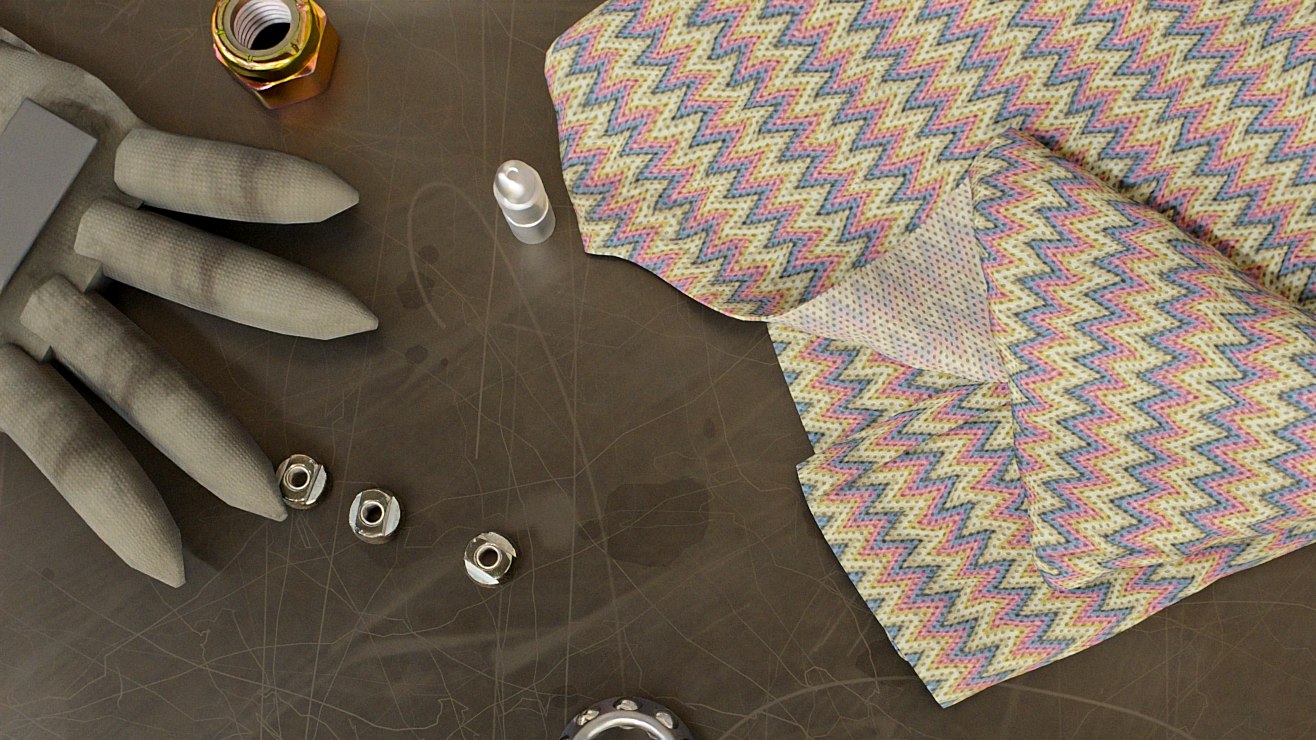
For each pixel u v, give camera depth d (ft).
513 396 1.457
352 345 1.467
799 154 1.452
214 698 1.437
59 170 1.418
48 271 1.438
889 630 1.392
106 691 1.441
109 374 1.411
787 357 1.448
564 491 1.446
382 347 1.466
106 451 1.387
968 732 1.411
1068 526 1.375
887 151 1.448
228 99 1.496
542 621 1.435
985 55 1.441
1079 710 1.410
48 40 1.509
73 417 1.394
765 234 1.454
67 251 1.440
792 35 1.452
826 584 1.429
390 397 1.461
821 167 1.451
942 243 1.438
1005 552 1.407
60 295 1.423
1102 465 1.379
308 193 1.410
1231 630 1.413
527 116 1.485
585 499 1.445
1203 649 1.412
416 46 1.496
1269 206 1.424
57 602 1.452
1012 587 1.398
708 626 1.429
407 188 1.481
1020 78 1.440
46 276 1.437
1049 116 1.437
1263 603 1.414
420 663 1.434
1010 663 1.390
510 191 1.355
